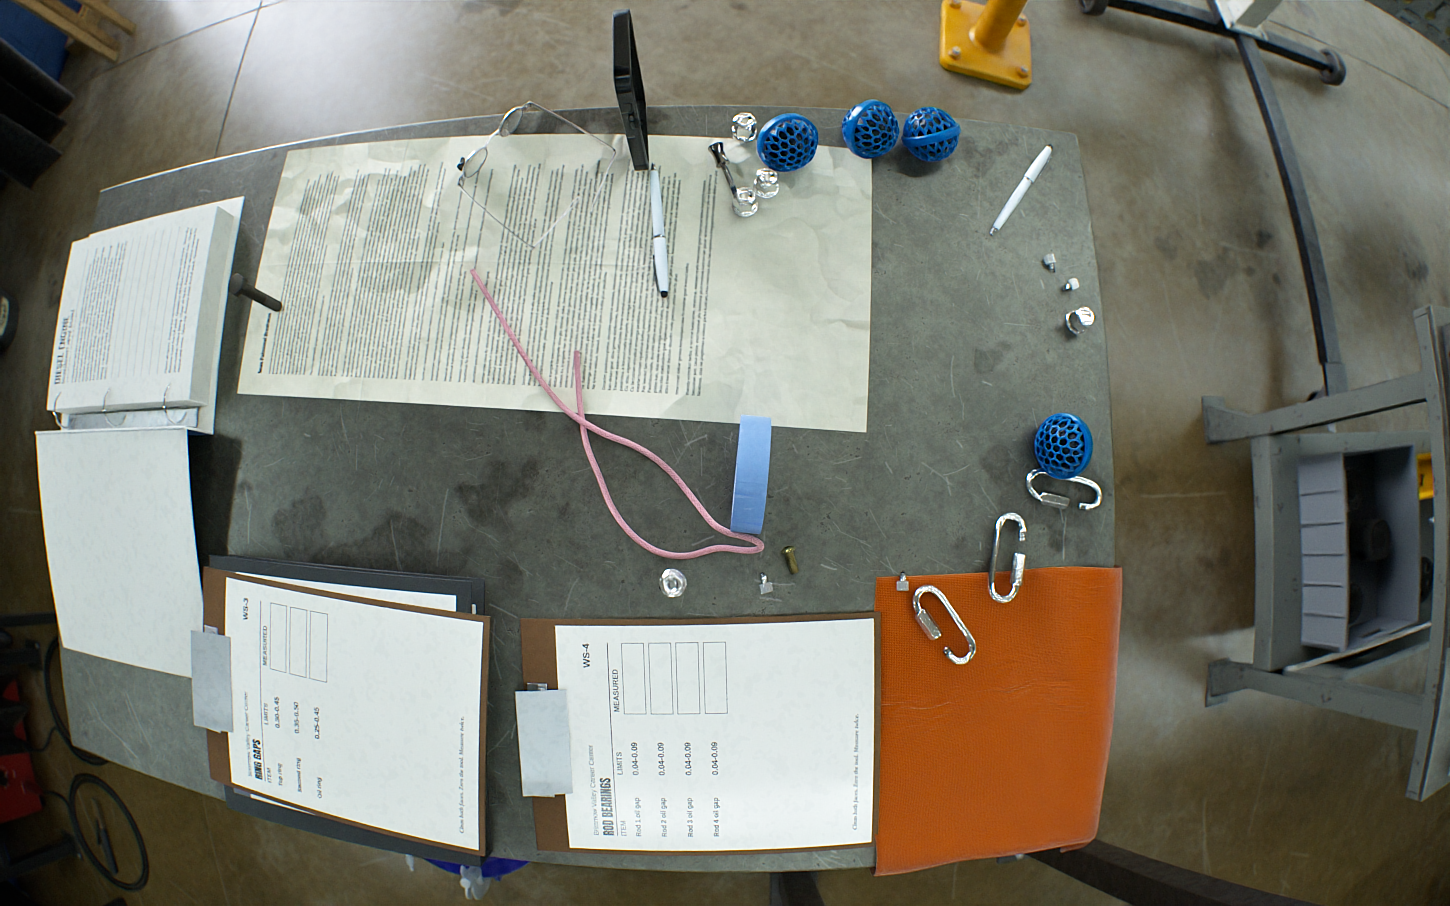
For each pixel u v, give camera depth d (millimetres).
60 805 1422
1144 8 1564
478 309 696
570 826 642
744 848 638
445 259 701
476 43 1632
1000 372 687
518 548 673
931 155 690
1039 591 664
